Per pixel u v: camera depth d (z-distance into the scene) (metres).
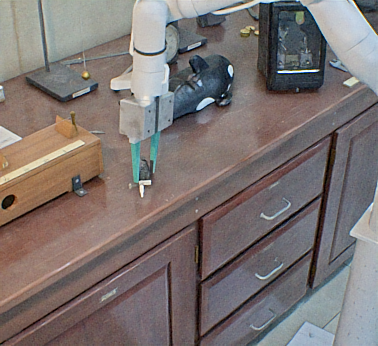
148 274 1.455
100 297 1.359
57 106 1.754
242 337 1.983
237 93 1.814
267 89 1.836
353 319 1.607
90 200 1.402
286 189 1.773
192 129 1.650
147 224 1.364
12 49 1.875
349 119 1.919
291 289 2.104
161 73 1.332
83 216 1.355
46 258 1.245
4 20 1.811
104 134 1.631
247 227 1.700
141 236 1.398
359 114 1.967
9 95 1.811
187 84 1.685
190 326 1.704
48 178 1.354
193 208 1.500
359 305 1.570
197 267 1.641
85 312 1.343
